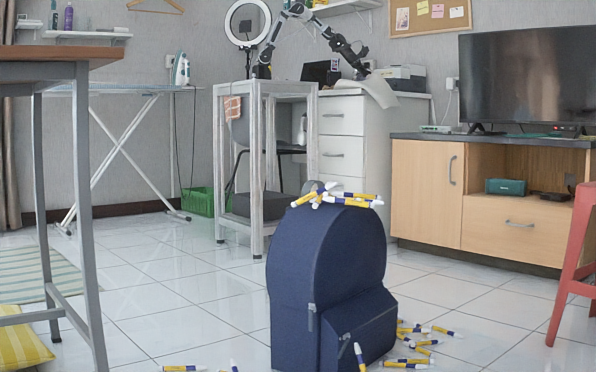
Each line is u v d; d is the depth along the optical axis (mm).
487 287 1762
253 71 2365
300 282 1085
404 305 1625
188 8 3396
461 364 1172
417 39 2690
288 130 3382
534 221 1806
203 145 3577
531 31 1986
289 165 3411
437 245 2236
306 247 1093
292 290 1102
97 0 2961
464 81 2287
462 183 2061
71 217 2703
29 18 2684
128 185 3231
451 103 2558
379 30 2895
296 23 3463
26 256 2099
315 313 1084
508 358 1177
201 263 2142
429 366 1177
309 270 1072
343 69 3148
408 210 2295
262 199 2207
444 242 2148
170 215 3255
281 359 1156
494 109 2175
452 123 2564
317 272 1071
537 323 1384
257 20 3781
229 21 3483
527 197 1961
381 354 1222
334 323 1084
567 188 2047
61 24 2826
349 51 2414
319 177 2558
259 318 1529
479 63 2213
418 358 1226
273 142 2640
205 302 1661
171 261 2160
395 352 1271
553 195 1841
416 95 2527
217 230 2497
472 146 2070
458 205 2082
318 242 1083
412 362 1193
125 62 3141
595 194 1118
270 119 2614
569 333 1281
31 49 736
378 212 2418
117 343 1292
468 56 2256
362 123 2308
